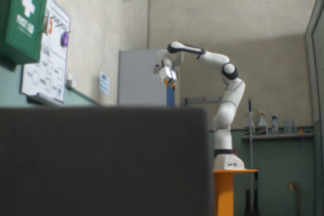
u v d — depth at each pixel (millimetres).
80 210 765
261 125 3859
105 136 797
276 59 4102
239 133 4026
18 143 804
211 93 4181
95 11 2867
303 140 3857
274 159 3889
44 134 805
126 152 787
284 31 4146
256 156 3937
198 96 4205
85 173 781
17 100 1799
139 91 3303
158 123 799
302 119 3909
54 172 785
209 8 4393
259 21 4232
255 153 3946
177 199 759
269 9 4236
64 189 776
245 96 4094
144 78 3318
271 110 4002
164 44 4417
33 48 1718
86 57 2683
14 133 810
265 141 3948
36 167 789
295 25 4132
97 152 790
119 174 776
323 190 3323
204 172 770
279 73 4064
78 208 766
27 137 806
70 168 785
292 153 3859
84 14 2656
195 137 788
